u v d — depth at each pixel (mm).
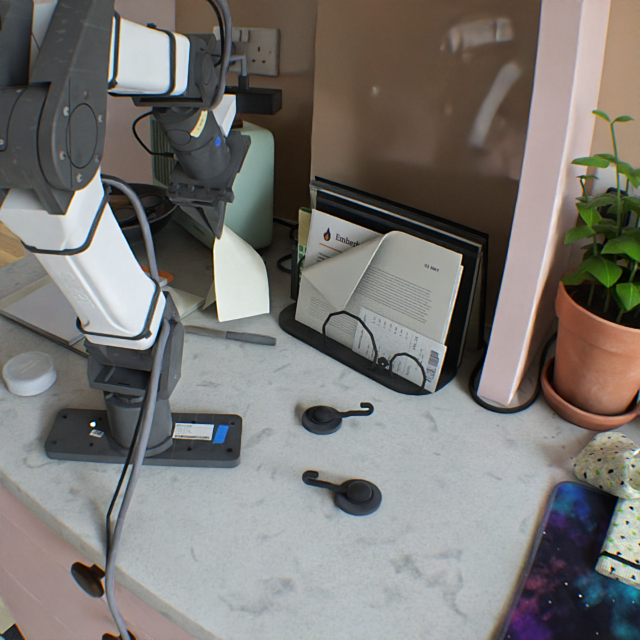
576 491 539
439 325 648
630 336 542
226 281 767
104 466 555
